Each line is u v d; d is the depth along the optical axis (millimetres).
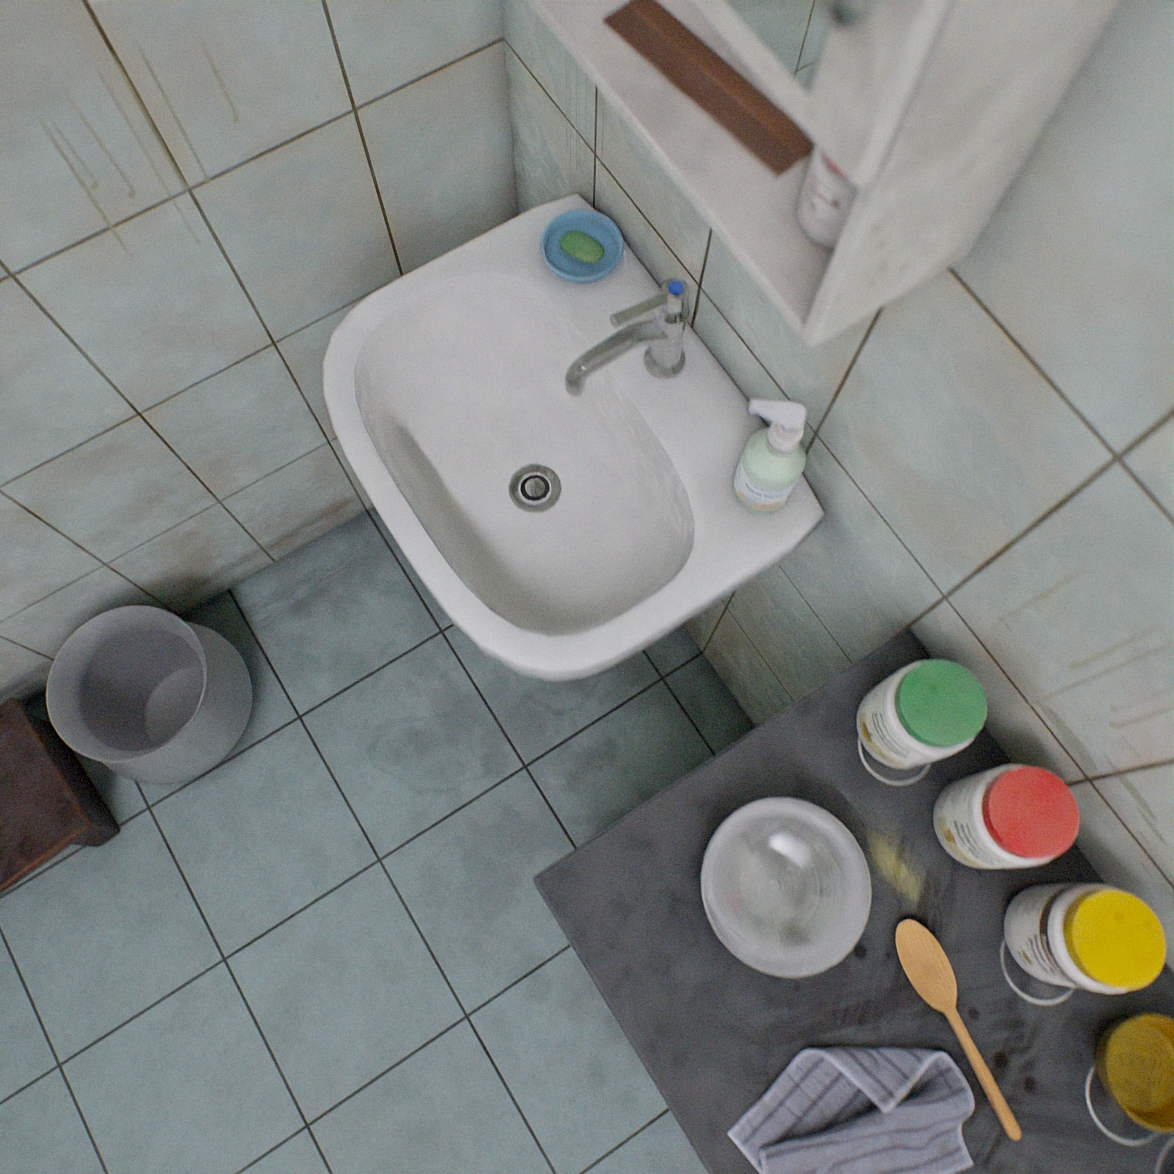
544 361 1165
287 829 1689
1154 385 550
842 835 876
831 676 1266
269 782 1714
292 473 1609
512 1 1017
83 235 993
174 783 1711
